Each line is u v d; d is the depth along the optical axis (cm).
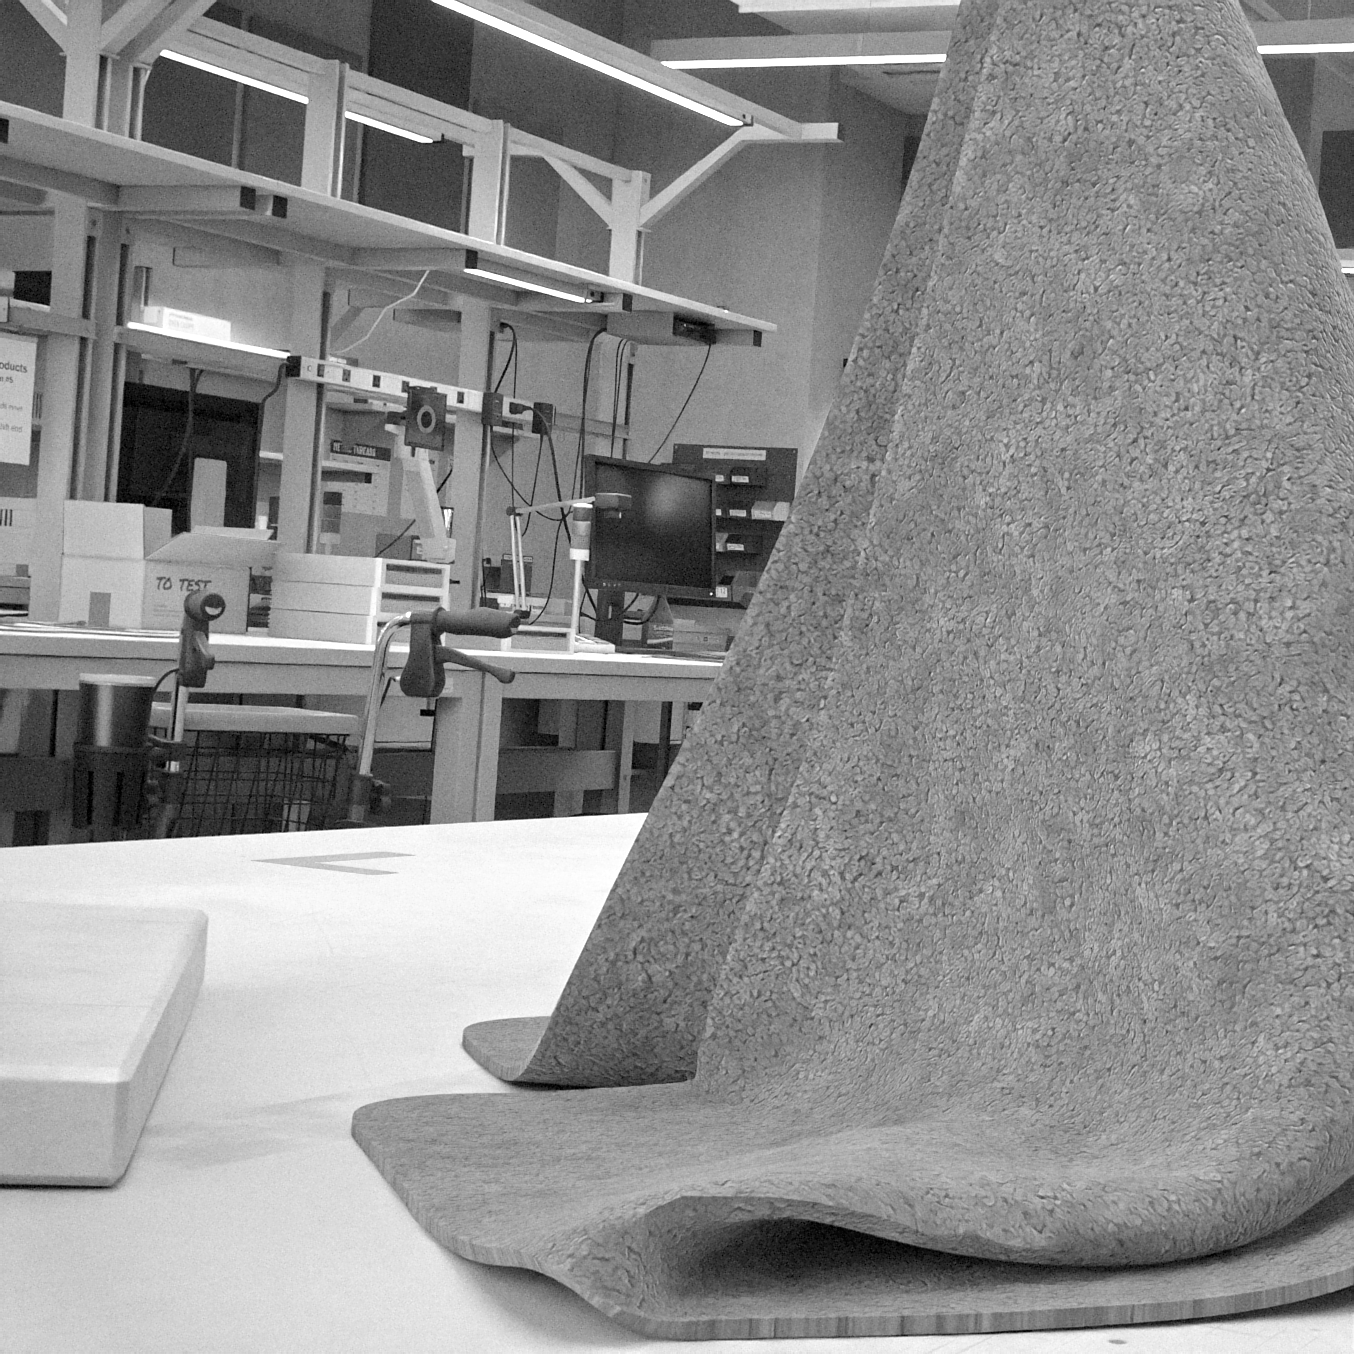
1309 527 36.3
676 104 1124.3
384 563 477.3
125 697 316.7
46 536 482.3
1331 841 34.5
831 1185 29.3
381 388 554.6
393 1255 30.7
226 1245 30.6
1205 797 35.4
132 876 68.8
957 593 39.5
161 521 495.6
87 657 366.0
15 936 44.4
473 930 62.4
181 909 49.8
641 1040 41.0
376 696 348.8
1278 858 34.6
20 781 469.2
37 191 484.8
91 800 317.0
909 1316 28.7
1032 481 38.7
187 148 893.3
